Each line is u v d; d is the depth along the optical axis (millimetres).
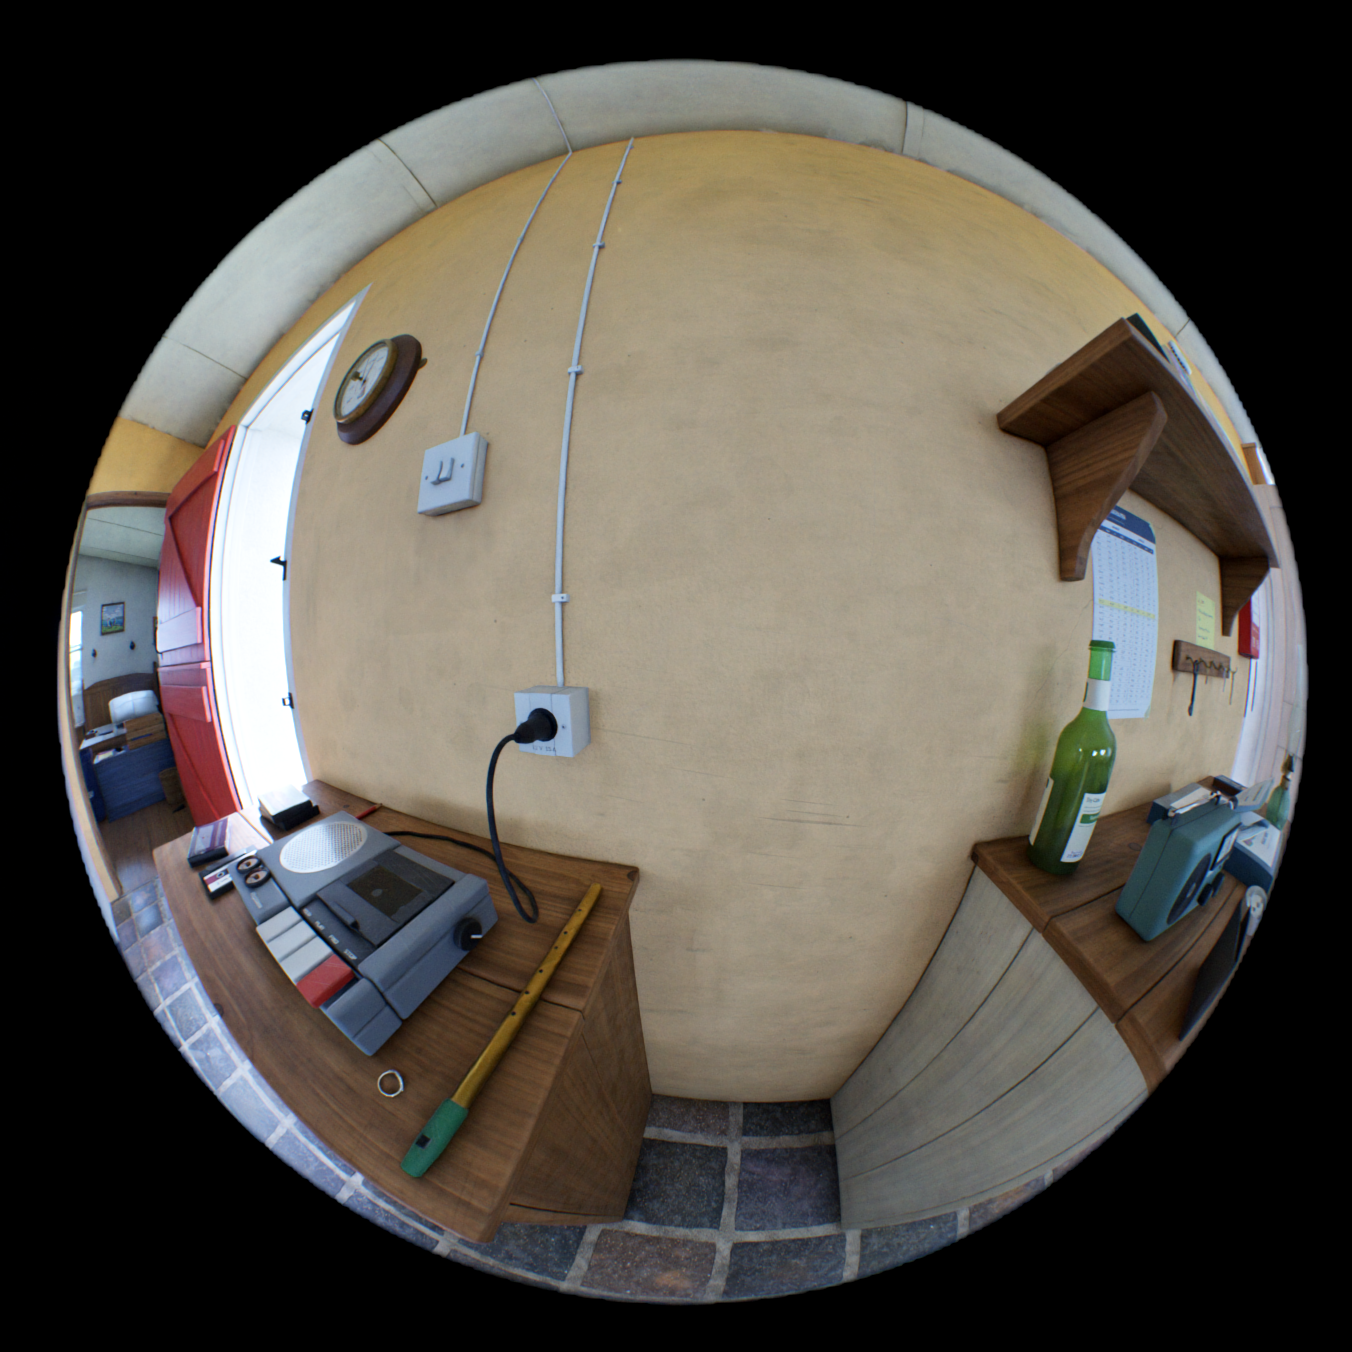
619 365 277
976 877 294
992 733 284
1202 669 175
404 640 361
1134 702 238
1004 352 202
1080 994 96
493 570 330
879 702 298
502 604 334
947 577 270
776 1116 403
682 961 379
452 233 241
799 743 314
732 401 272
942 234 158
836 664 299
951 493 255
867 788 312
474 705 357
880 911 331
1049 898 182
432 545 336
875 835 318
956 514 258
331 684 399
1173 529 174
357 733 402
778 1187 213
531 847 377
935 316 211
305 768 453
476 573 333
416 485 328
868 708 300
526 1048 138
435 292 275
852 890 331
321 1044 74
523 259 254
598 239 234
